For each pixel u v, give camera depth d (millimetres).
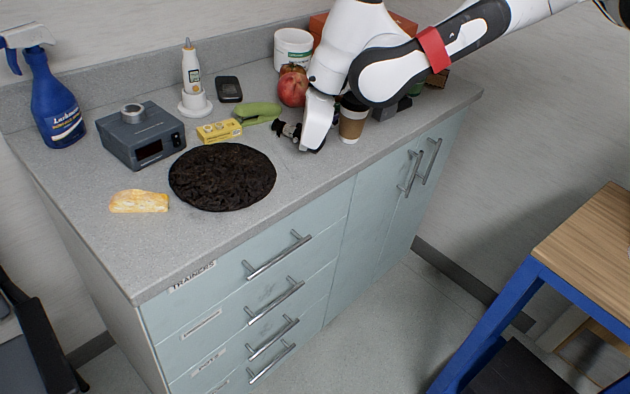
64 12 775
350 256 1254
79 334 1285
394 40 689
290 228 872
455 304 1746
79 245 823
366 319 1638
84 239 654
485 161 1460
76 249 898
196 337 839
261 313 911
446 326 1663
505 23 591
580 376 1582
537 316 1605
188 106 917
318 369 1467
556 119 1232
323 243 1046
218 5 1001
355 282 1448
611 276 787
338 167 867
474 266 1715
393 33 709
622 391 1181
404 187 1261
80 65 848
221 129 874
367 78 652
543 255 803
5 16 714
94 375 1353
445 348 1592
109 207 690
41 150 785
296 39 1084
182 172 761
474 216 1601
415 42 620
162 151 793
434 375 1508
